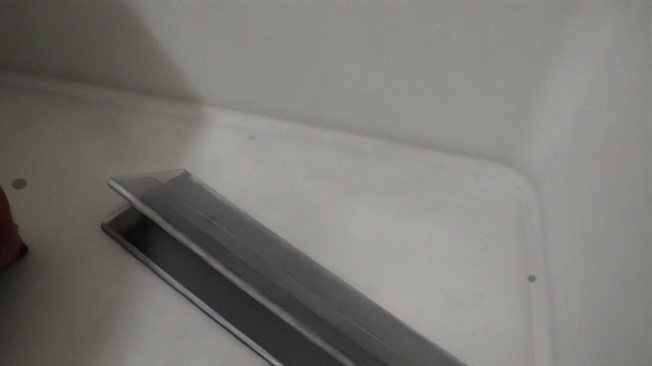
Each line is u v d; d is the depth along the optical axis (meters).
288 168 0.451
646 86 0.330
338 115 0.469
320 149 0.468
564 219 0.402
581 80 0.414
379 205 0.439
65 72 0.471
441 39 0.426
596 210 0.360
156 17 0.438
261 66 0.452
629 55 0.358
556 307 0.381
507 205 0.456
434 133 0.469
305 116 0.472
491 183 0.469
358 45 0.435
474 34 0.421
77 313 0.351
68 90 0.474
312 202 0.433
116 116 0.463
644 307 0.284
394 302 0.387
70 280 0.365
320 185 0.444
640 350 0.277
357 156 0.468
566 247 0.389
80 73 0.470
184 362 0.341
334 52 0.440
